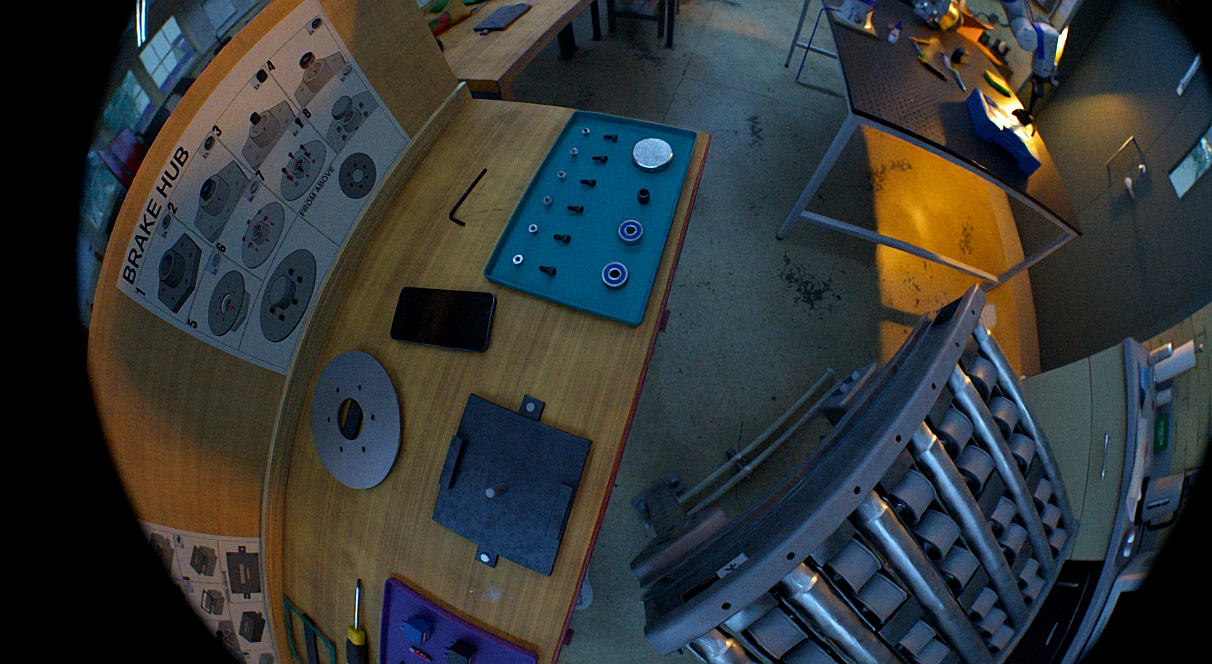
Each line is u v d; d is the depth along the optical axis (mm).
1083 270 941
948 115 832
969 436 424
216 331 164
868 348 1250
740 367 1219
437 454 291
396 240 407
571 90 1897
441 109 476
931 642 223
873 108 788
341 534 218
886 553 338
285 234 267
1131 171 539
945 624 228
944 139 766
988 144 797
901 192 1640
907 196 1630
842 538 354
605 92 1887
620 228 408
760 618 295
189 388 109
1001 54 1328
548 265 394
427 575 221
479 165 467
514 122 509
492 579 233
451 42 660
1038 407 680
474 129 503
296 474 239
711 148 1696
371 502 250
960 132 797
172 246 99
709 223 1491
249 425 195
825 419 1127
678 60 2070
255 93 173
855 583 308
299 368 285
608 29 2259
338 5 234
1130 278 566
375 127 375
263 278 238
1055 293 1156
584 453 298
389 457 272
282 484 217
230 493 125
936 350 491
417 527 248
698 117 1802
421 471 280
